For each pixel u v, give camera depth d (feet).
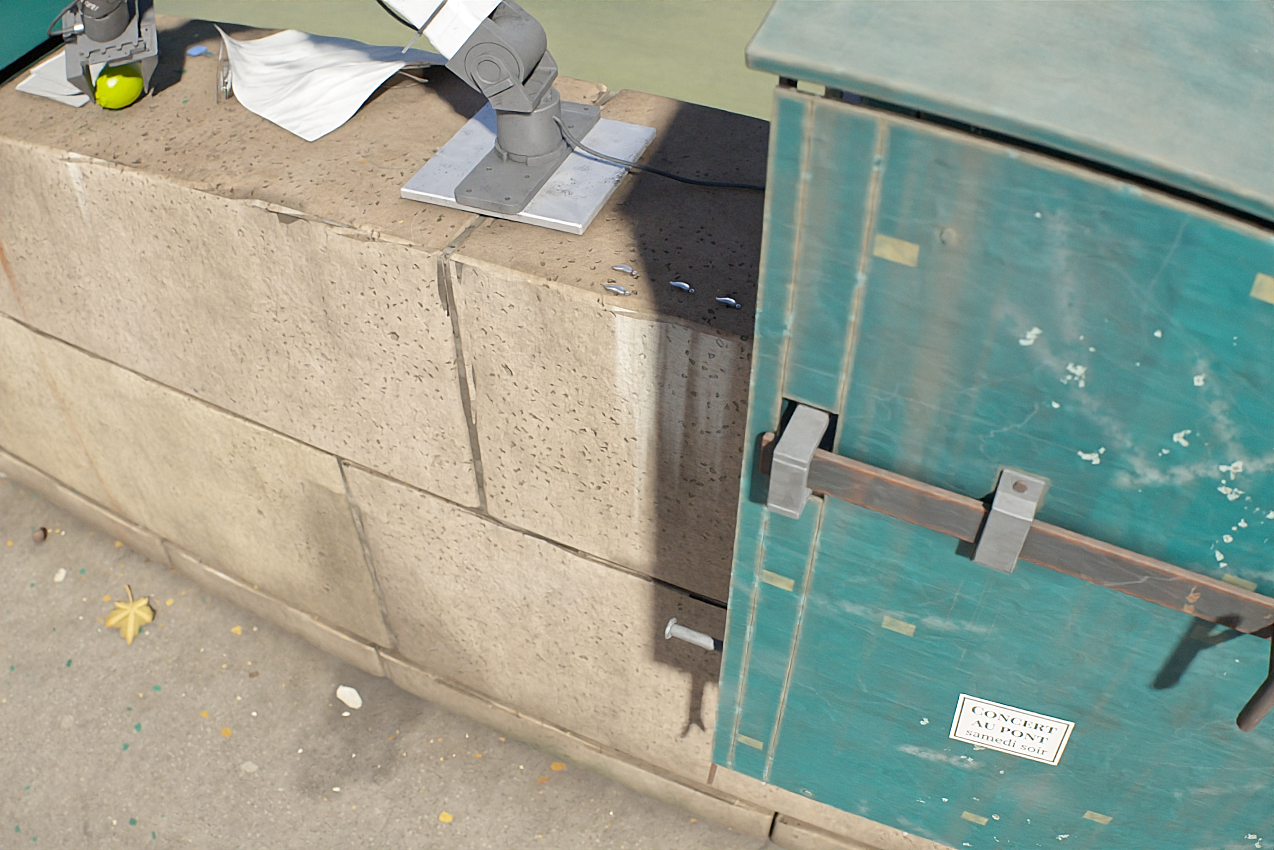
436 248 3.280
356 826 4.894
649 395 3.228
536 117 3.304
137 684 5.420
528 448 3.661
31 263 4.483
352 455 4.212
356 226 3.373
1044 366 1.705
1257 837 2.240
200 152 3.711
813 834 4.593
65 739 5.144
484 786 5.067
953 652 2.285
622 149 3.533
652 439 3.353
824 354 1.907
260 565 5.361
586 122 3.600
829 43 1.551
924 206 1.619
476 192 3.307
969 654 2.265
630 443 3.412
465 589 4.511
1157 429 1.672
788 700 2.693
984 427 1.847
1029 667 2.206
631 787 5.034
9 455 6.260
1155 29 1.516
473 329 3.397
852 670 2.489
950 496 1.950
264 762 5.125
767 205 1.752
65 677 5.425
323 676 5.502
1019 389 1.759
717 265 3.155
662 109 3.807
